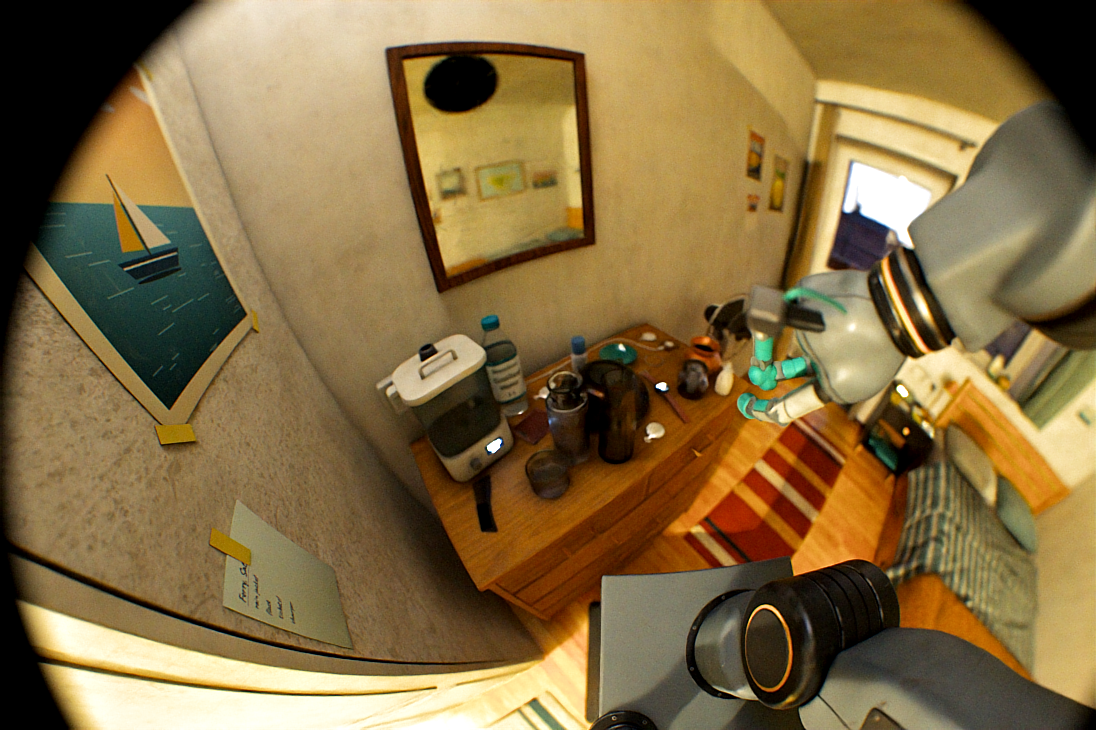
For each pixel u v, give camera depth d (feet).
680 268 3.267
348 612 0.703
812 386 0.494
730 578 1.174
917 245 0.170
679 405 2.450
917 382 3.699
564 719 2.807
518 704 2.964
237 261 0.552
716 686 0.783
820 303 0.392
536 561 1.969
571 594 3.378
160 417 0.186
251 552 0.397
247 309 0.658
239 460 0.486
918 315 0.214
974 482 2.162
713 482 5.163
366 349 1.717
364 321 1.584
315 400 1.321
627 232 2.470
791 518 4.487
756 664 0.545
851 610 0.412
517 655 2.331
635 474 2.094
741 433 5.844
